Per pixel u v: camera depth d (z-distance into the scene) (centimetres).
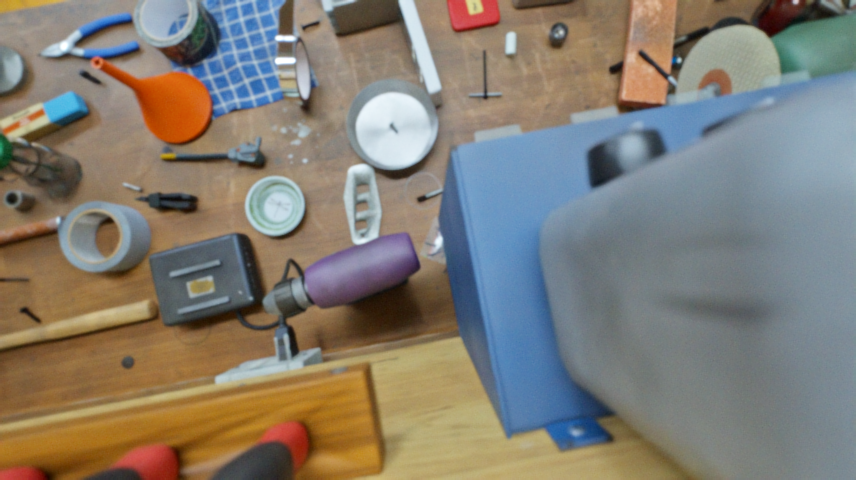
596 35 65.3
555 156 19.9
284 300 42.7
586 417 19.1
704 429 7.7
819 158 5.1
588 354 13.1
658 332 8.7
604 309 11.2
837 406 5.2
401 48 65.2
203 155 62.7
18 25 65.4
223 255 58.6
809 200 5.1
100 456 18.1
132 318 61.0
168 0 61.8
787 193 5.4
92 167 64.3
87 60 65.1
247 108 64.5
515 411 19.3
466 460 17.9
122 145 64.5
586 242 11.7
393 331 63.0
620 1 65.5
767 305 5.8
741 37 44.7
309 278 42.5
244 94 64.7
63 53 64.4
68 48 64.2
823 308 5.1
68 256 59.1
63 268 63.5
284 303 42.8
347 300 43.5
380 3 60.2
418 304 63.2
